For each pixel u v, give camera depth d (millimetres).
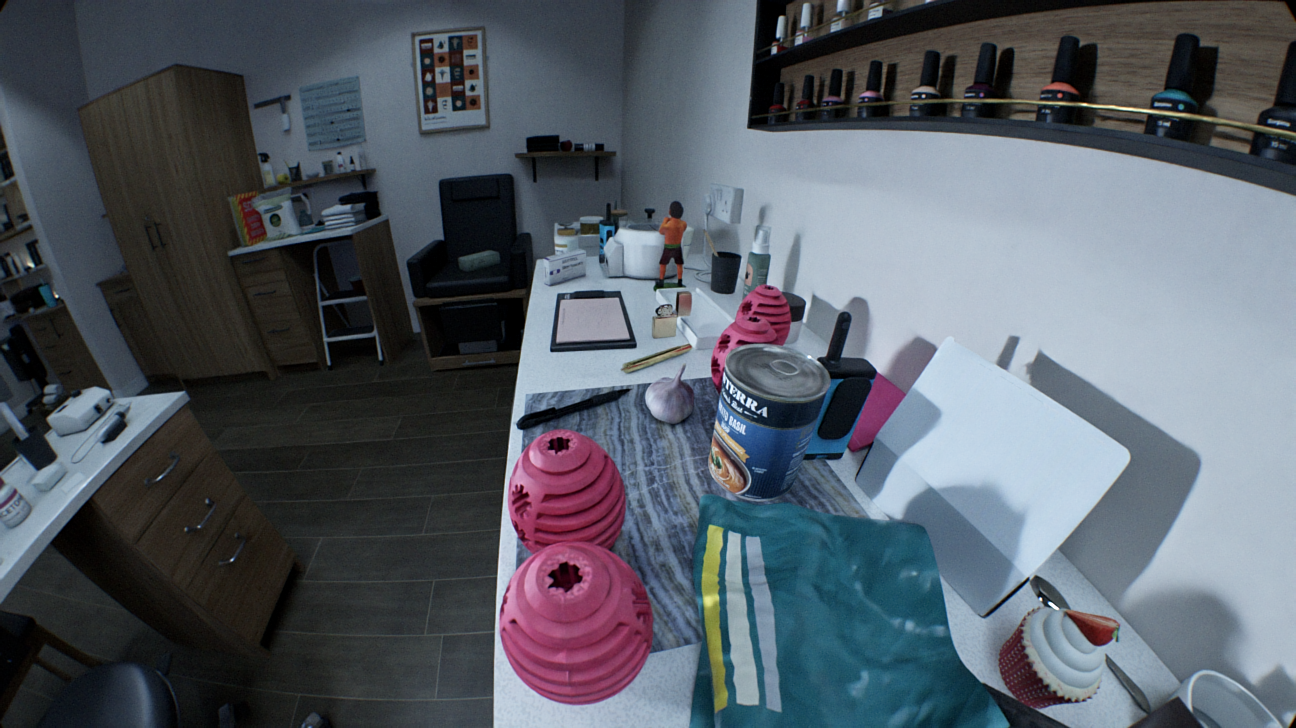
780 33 524
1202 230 122
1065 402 245
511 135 2134
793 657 178
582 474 210
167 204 1269
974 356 248
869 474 315
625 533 287
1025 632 160
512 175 2267
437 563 1109
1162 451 161
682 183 1243
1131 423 187
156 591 497
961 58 277
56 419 387
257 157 1720
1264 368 92
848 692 171
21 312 1096
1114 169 176
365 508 1260
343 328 2181
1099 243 202
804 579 220
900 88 366
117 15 848
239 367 1867
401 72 1760
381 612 928
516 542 273
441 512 1294
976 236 322
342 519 1198
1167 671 121
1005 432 215
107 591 465
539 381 477
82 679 210
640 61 1618
